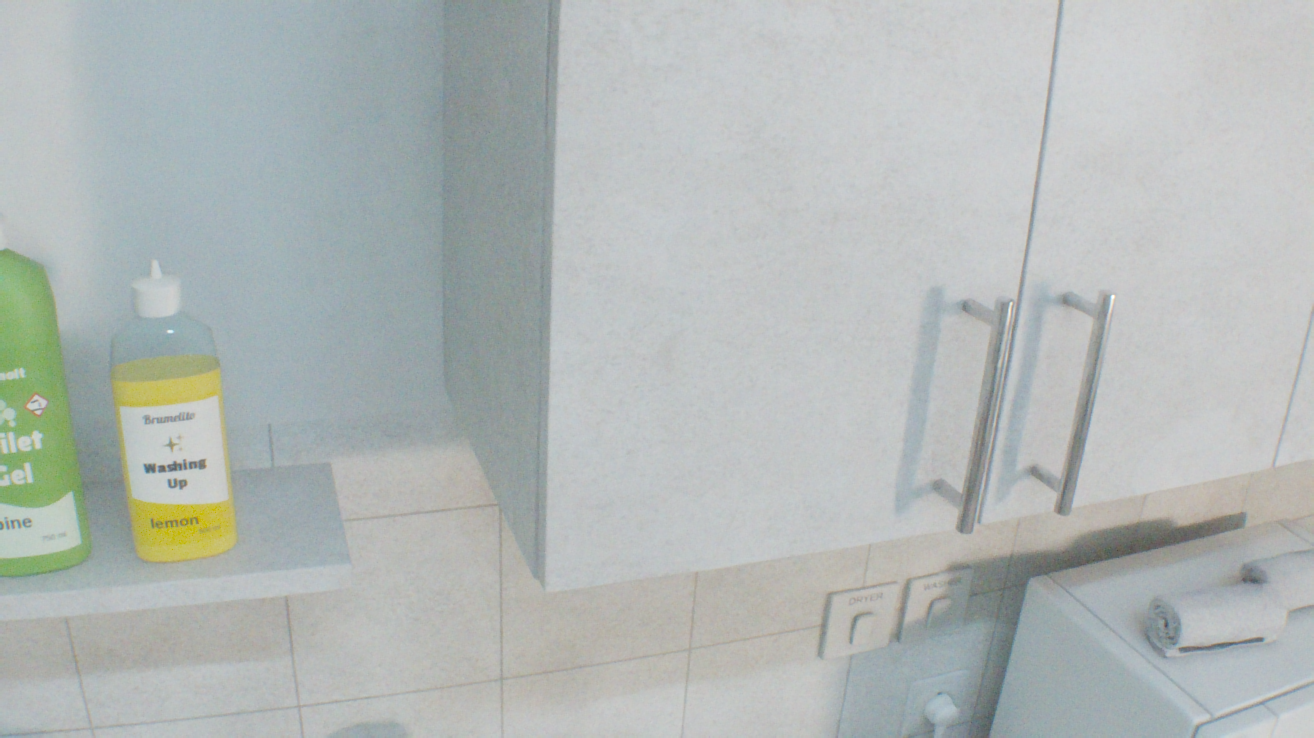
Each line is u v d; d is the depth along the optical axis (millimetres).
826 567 1181
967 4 628
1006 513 781
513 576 1058
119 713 973
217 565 790
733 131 609
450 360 924
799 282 657
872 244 664
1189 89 704
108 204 820
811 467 708
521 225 655
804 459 704
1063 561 1307
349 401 943
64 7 759
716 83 596
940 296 694
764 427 685
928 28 625
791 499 712
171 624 960
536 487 671
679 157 605
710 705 1199
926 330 699
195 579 771
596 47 568
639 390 647
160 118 812
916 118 643
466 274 829
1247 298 792
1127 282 743
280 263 882
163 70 800
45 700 944
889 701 1292
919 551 1218
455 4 807
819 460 708
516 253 672
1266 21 707
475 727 1108
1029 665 1221
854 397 699
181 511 771
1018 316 722
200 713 1001
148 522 766
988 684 1343
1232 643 1093
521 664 1098
